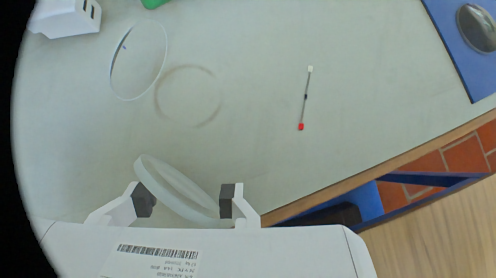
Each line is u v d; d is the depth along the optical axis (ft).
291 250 0.361
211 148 0.676
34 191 0.565
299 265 0.339
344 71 0.787
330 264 0.345
